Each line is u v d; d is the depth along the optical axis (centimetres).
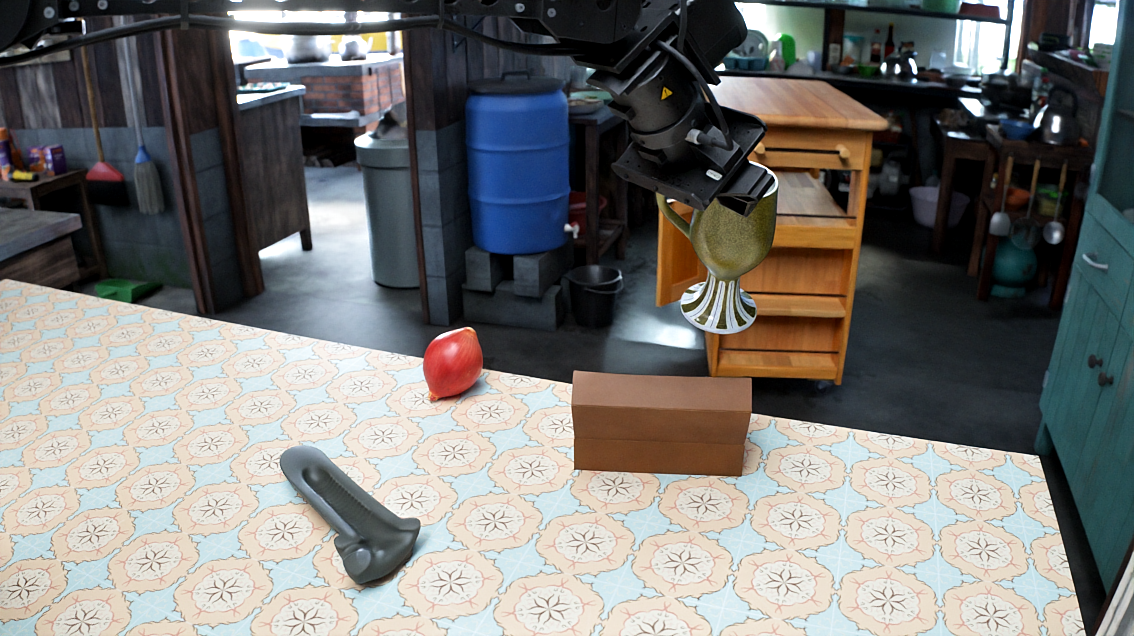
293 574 63.8
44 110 327.5
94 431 83.4
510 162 270.4
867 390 253.0
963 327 298.4
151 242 335.2
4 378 94.7
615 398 72.9
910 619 58.5
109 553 64.4
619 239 363.8
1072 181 316.6
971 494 73.4
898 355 276.3
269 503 72.8
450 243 292.0
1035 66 382.0
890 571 63.9
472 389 94.3
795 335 247.4
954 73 428.1
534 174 273.6
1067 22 392.7
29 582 59.8
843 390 253.3
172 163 287.3
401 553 64.7
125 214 334.3
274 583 62.6
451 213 289.6
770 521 71.0
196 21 41.4
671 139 60.2
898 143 429.7
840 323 237.4
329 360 101.1
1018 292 325.2
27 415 86.0
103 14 39.2
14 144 343.7
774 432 85.1
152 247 336.2
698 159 62.1
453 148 283.9
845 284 232.3
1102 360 165.4
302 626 58.2
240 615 58.8
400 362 100.7
